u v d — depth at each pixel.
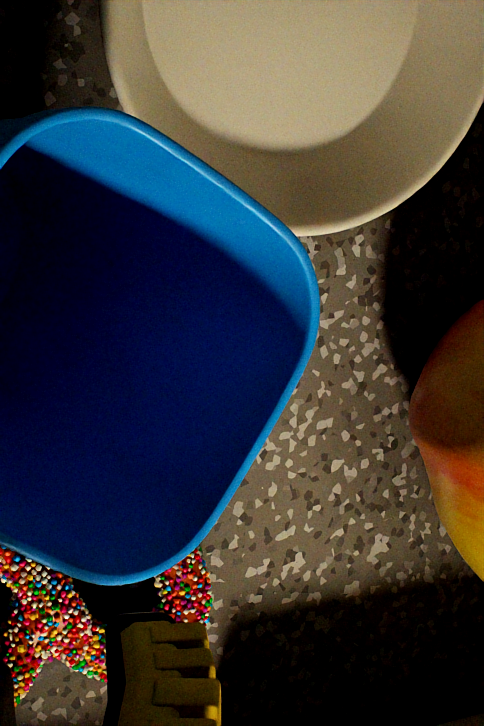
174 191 0.236
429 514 0.386
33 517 0.236
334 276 0.354
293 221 0.321
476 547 0.340
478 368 0.332
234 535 0.356
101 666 0.333
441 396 0.338
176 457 0.244
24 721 0.339
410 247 0.363
